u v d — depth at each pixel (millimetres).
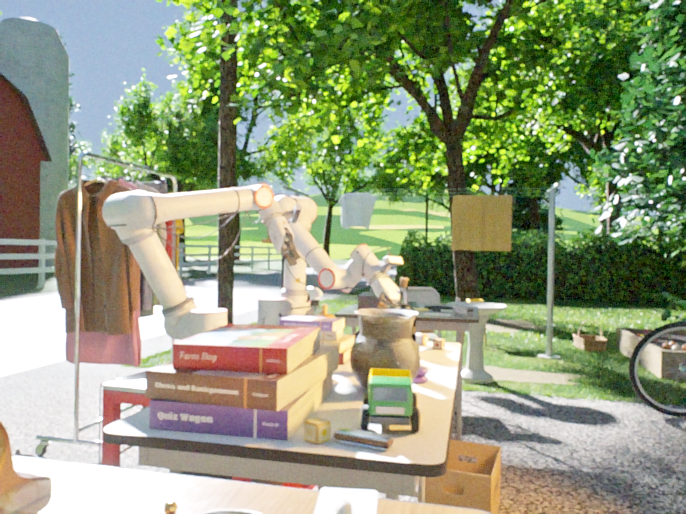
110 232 2935
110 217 1755
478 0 10164
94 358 3047
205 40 6164
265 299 2263
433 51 9330
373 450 940
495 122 10178
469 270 9090
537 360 5690
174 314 1859
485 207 6365
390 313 1399
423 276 14188
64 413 3644
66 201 2998
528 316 9556
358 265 2158
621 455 3039
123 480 804
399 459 902
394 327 1280
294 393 1056
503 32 10269
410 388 1012
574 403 4082
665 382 4802
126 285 2896
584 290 13097
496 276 13644
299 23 8080
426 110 9111
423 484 1979
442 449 950
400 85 9526
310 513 712
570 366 5410
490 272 13683
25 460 873
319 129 6939
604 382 4767
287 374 1027
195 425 1015
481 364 4725
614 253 13033
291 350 1053
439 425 1082
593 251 13155
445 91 9277
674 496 2532
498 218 6336
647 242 13048
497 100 10243
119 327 2895
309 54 5978
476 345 4725
